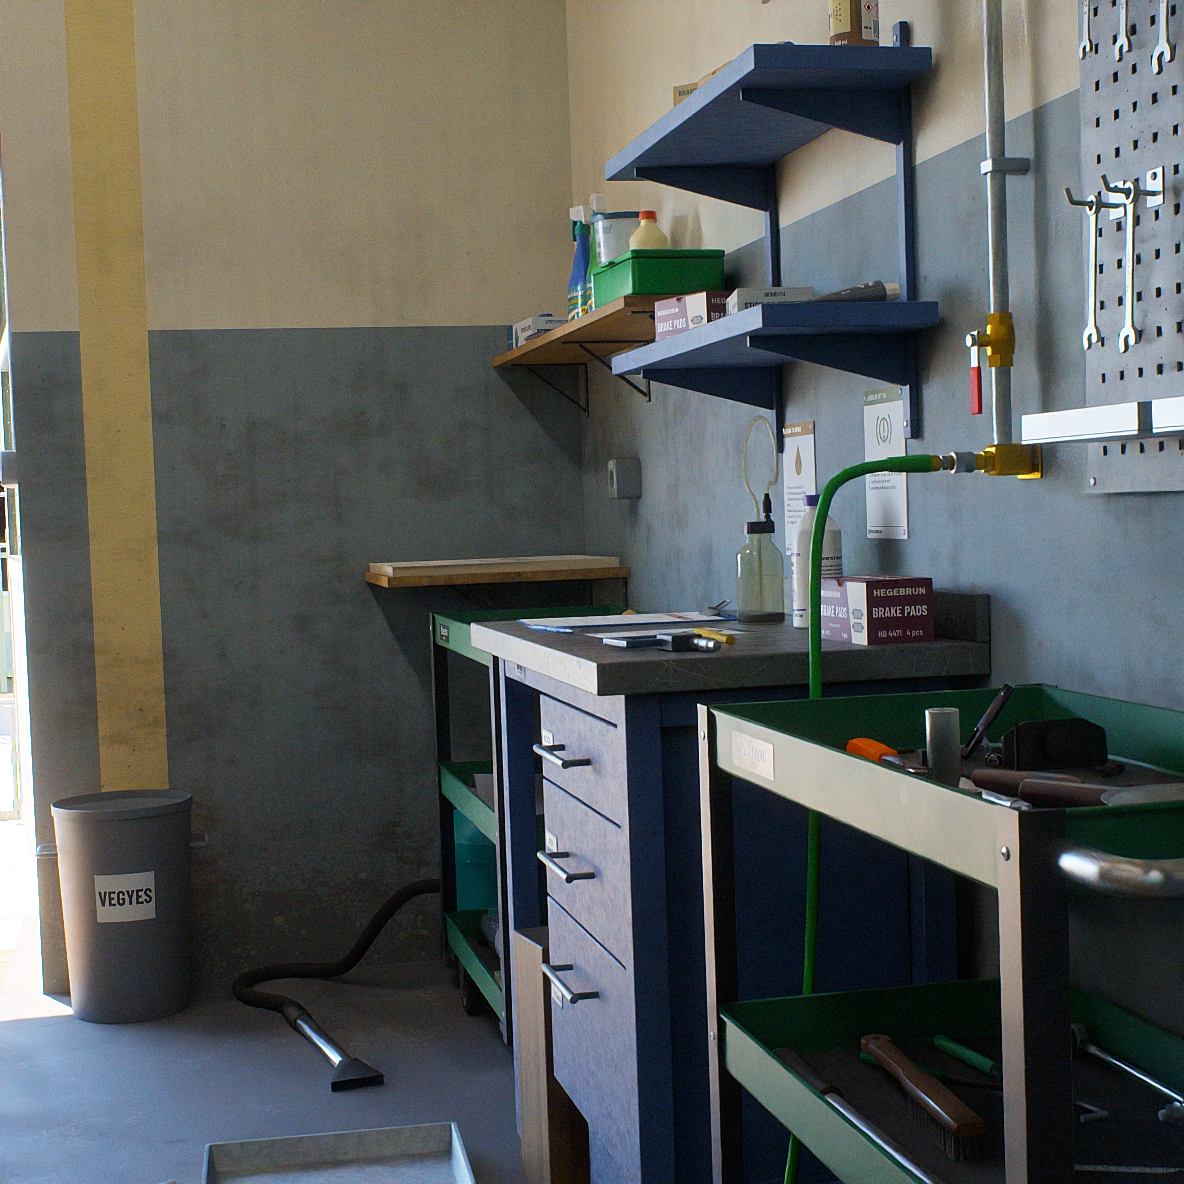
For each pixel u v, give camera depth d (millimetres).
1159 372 1921
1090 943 2121
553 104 4488
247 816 4394
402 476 4443
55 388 4263
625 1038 2356
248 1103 3450
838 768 1612
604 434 4296
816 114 2487
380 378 4423
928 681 2354
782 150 2908
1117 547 2021
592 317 3443
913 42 2491
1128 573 2001
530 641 2632
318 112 4367
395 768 4466
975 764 1915
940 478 2469
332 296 4391
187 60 4298
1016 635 2270
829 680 2293
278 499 4382
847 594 2408
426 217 4432
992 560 2326
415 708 4471
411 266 4428
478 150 4452
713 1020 2000
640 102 3858
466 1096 3446
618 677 2235
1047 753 1855
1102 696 1953
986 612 2335
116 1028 3994
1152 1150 1697
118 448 4298
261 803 4400
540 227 4492
